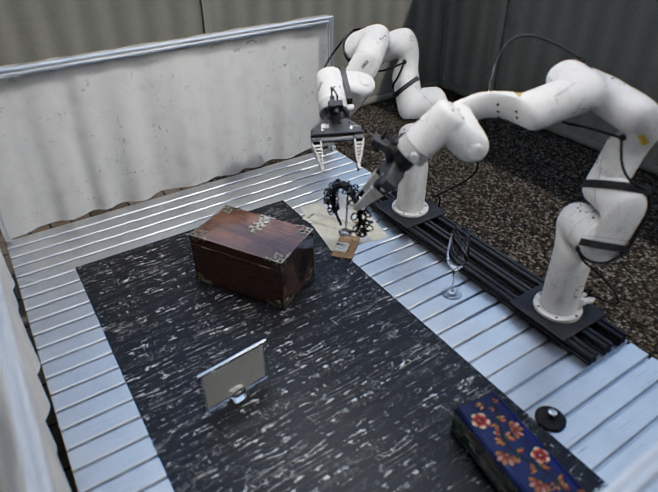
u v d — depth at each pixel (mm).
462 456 1169
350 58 1672
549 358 1396
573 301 1428
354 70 1581
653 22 3652
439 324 1500
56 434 2199
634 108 1132
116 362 1396
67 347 1440
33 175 1828
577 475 1131
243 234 1577
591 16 3990
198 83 1977
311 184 2161
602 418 1246
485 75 4976
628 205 1191
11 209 1817
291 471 1143
